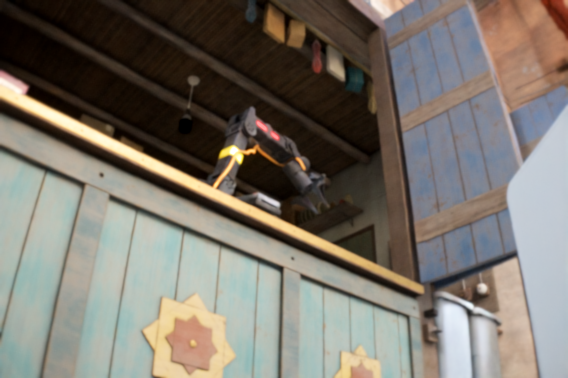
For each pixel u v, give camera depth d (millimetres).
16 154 1005
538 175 1143
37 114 1036
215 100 3578
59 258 989
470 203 1801
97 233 1059
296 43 2759
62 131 1074
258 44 3148
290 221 4190
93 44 3143
